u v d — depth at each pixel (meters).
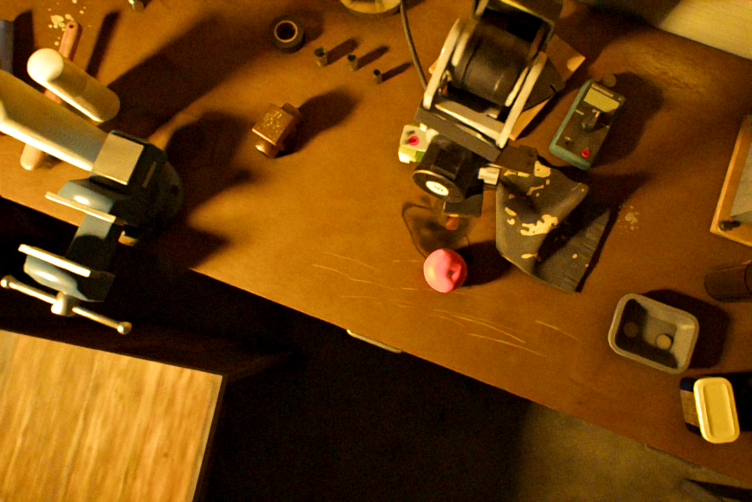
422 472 1.561
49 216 1.677
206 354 1.217
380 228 0.775
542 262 0.751
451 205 0.502
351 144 0.794
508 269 0.765
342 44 0.817
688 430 0.730
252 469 1.564
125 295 1.640
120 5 0.828
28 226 1.530
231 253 0.770
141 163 0.702
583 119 0.758
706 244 0.770
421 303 0.758
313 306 0.758
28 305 1.636
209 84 0.808
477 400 1.591
